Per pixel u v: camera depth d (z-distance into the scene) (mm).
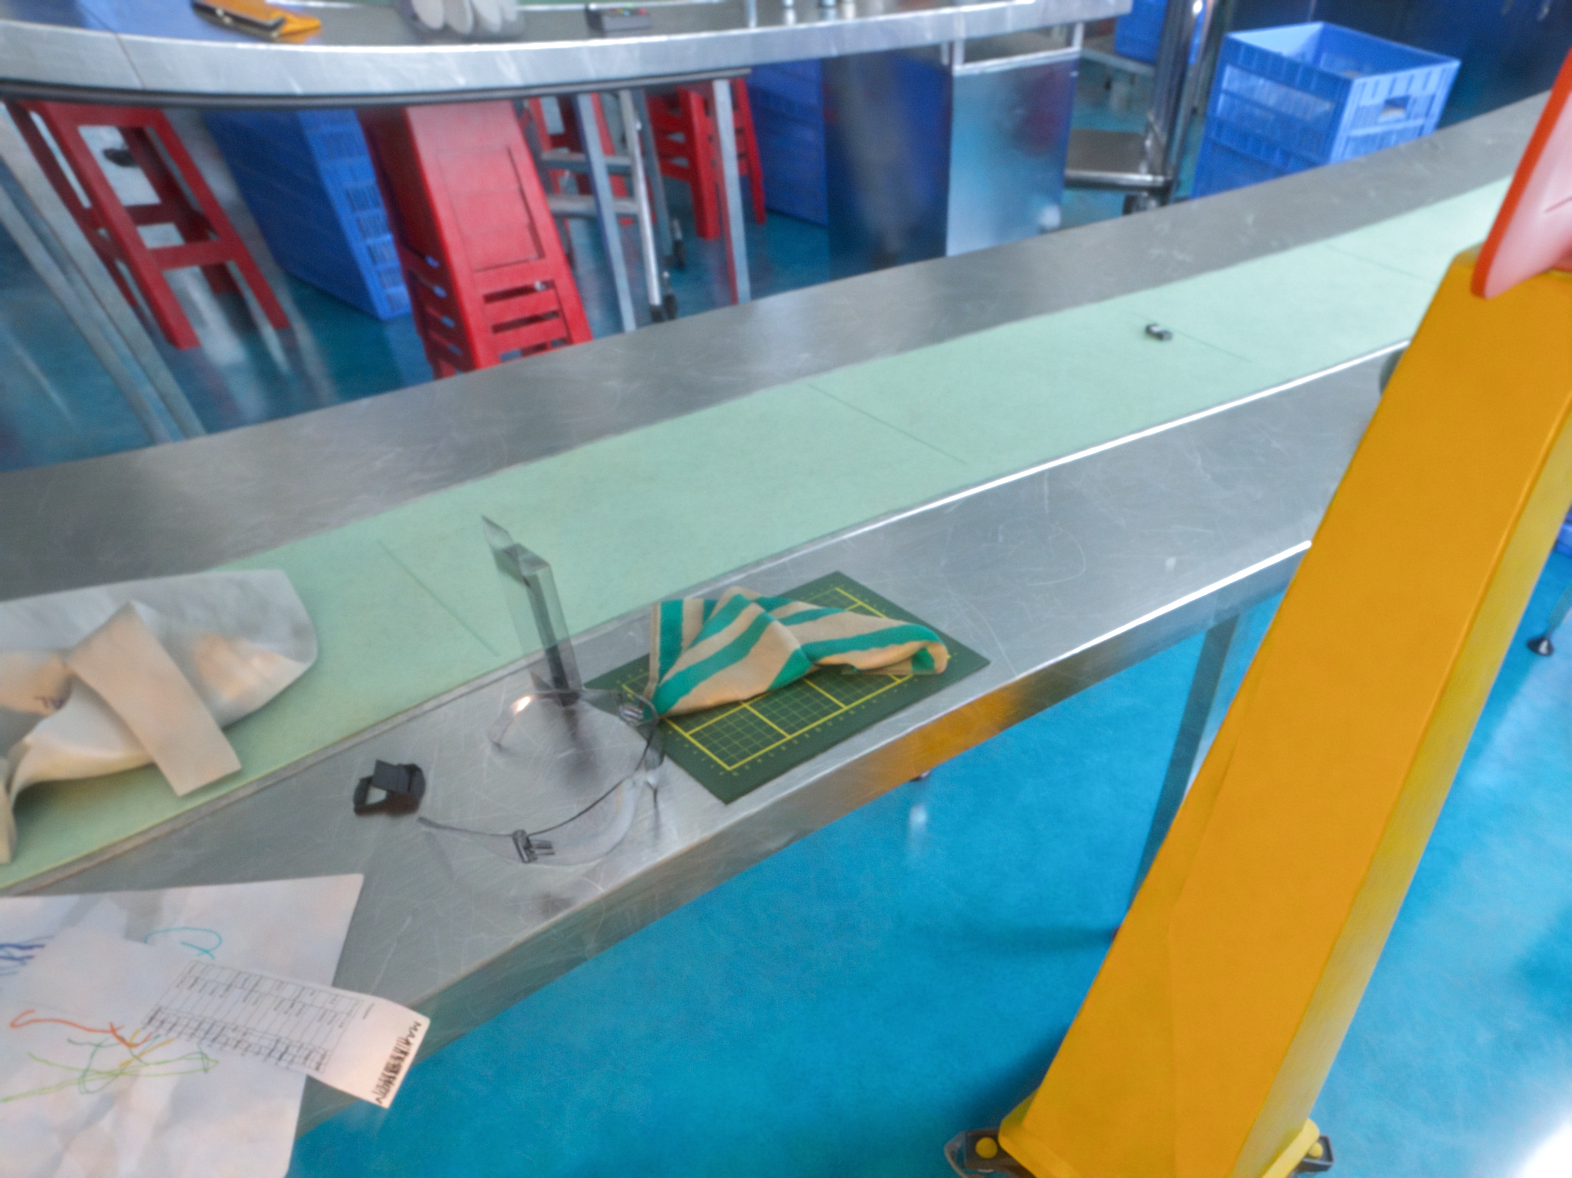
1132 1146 1062
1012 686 676
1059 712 1895
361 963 512
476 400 914
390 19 1715
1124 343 1065
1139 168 3302
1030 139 2575
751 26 1936
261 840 561
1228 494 861
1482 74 4077
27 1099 454
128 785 582
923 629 653
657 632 680
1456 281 451
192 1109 457
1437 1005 1537
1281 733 664
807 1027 1452
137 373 2628
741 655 652
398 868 552
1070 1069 1066
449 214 2106
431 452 849
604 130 3380
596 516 783
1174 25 3220
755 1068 1409
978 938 1560
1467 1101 1437
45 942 510
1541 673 2110
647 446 860
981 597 732
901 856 1652
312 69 1587
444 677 652
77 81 1469
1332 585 578
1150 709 1919
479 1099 1360
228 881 542
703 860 585
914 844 1670
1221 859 766
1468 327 457
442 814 578
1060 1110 1122
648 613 703
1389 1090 1441
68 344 2684
